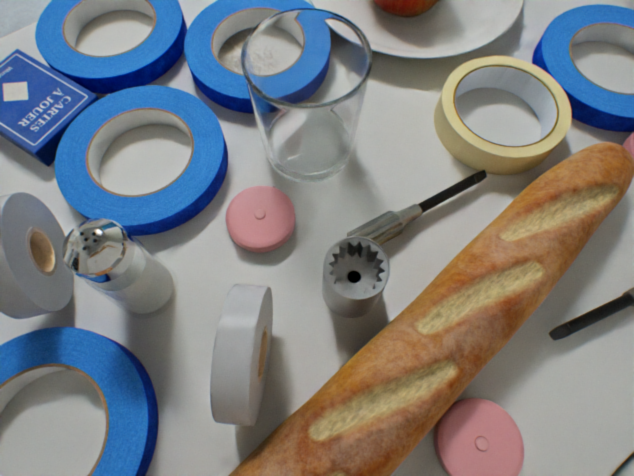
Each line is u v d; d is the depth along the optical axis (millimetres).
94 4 384
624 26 365
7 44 381
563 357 276
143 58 350
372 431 213
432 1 370
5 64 347
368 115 351
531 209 271
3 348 260
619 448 255
